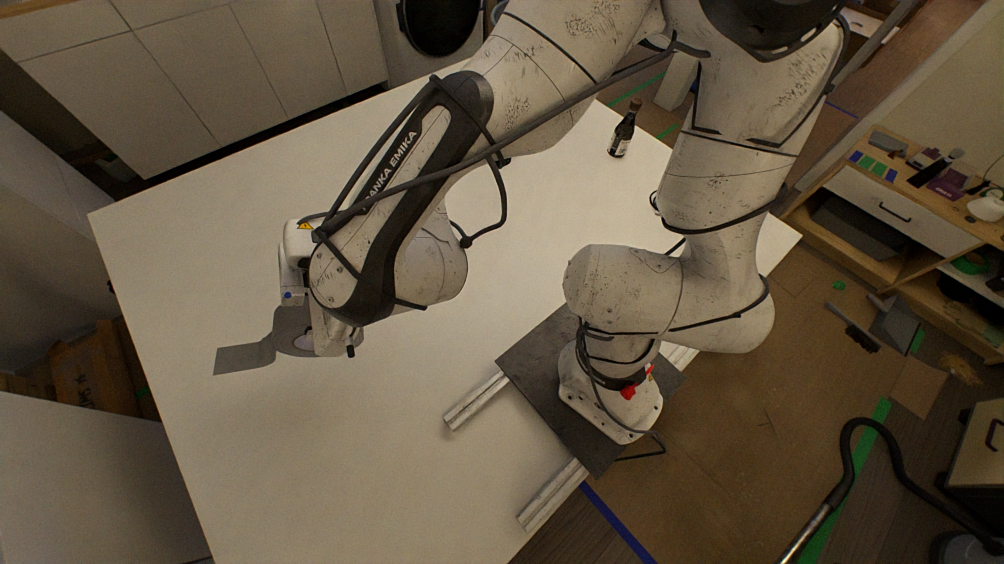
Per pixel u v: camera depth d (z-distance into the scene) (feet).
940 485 4.607
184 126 6.154
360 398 2.389
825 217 6.393
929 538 4.370
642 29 0.969
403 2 6.477
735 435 4.896
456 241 1.379
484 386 2.369
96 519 2.247
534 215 3.276
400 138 0.950
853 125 8.708
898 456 4.739
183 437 2.220
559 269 2.987
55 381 4.475
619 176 3.589
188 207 3.146
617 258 1.378
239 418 2.292
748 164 1.051
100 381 4.489
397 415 2.345
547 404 2.309
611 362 1.773
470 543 2.015
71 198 4.724
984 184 5.036
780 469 4.701
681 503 4.454
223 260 2.886
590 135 3.897
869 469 4.747
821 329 5.791
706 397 5.145
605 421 2.242
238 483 2.110
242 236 3.014
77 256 4.496
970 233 4.905
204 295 2.721
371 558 1.960
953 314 5.630
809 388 5.279
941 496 4.615
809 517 4.433
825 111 8.949
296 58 6.618
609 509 4.387
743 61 0.953
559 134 1.066
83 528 2.141
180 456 2.167
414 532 2.029
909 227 5.346
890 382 5.381
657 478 4.586
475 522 2.066
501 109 0.907
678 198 1.195
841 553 4.256
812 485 4.619
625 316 1.373
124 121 5.581
